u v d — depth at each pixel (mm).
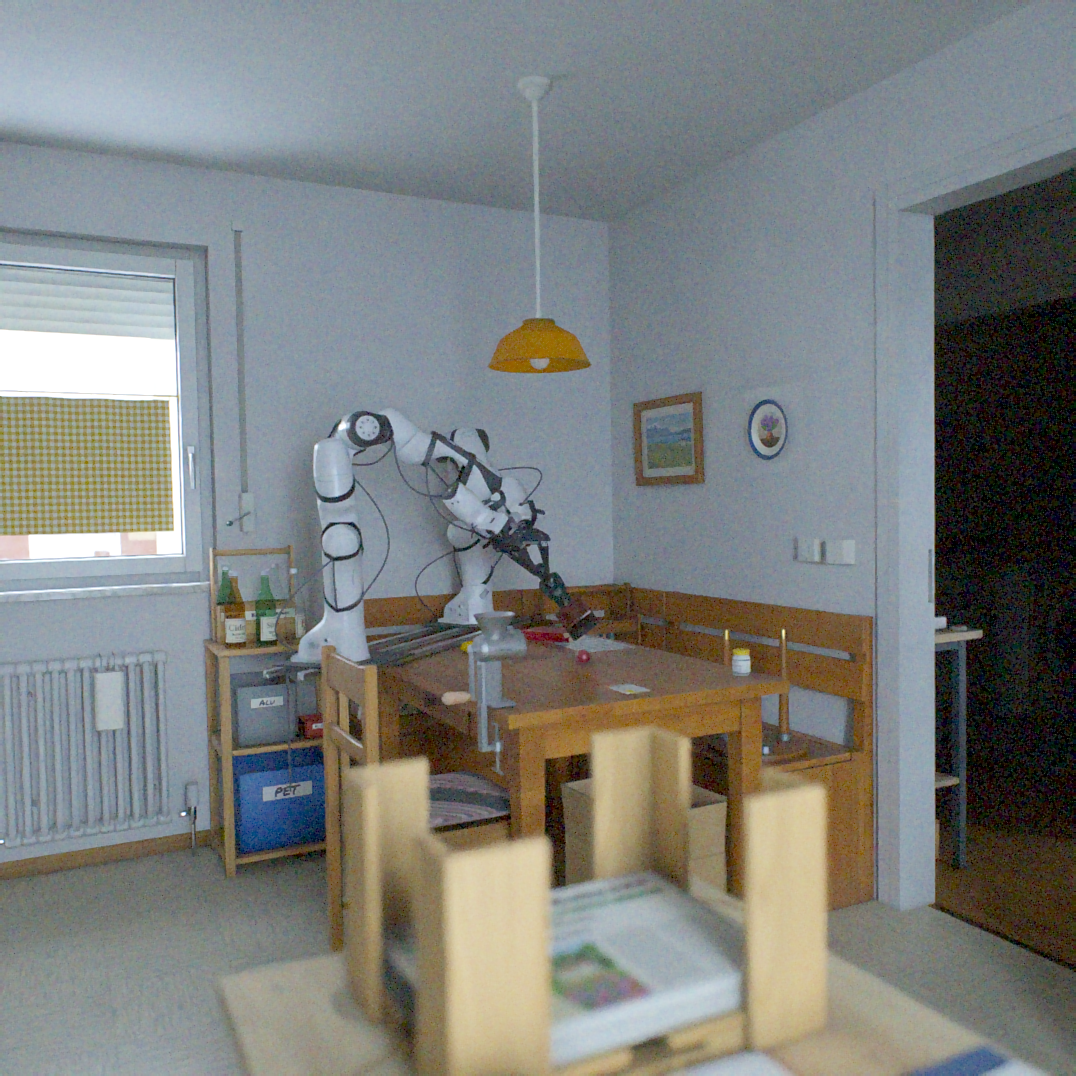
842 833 2841
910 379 2778
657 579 3908
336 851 2470
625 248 4040
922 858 2852
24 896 3045
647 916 963
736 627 3380
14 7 2299
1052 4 2317
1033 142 2360
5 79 2681
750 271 3334
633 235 3983
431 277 3802
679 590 3774
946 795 3906
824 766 2802
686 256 3661
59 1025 2278
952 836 3157
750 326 3344
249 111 2926
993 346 6006
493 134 3142
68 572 3293
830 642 2974
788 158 3147
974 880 3040
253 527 3445
